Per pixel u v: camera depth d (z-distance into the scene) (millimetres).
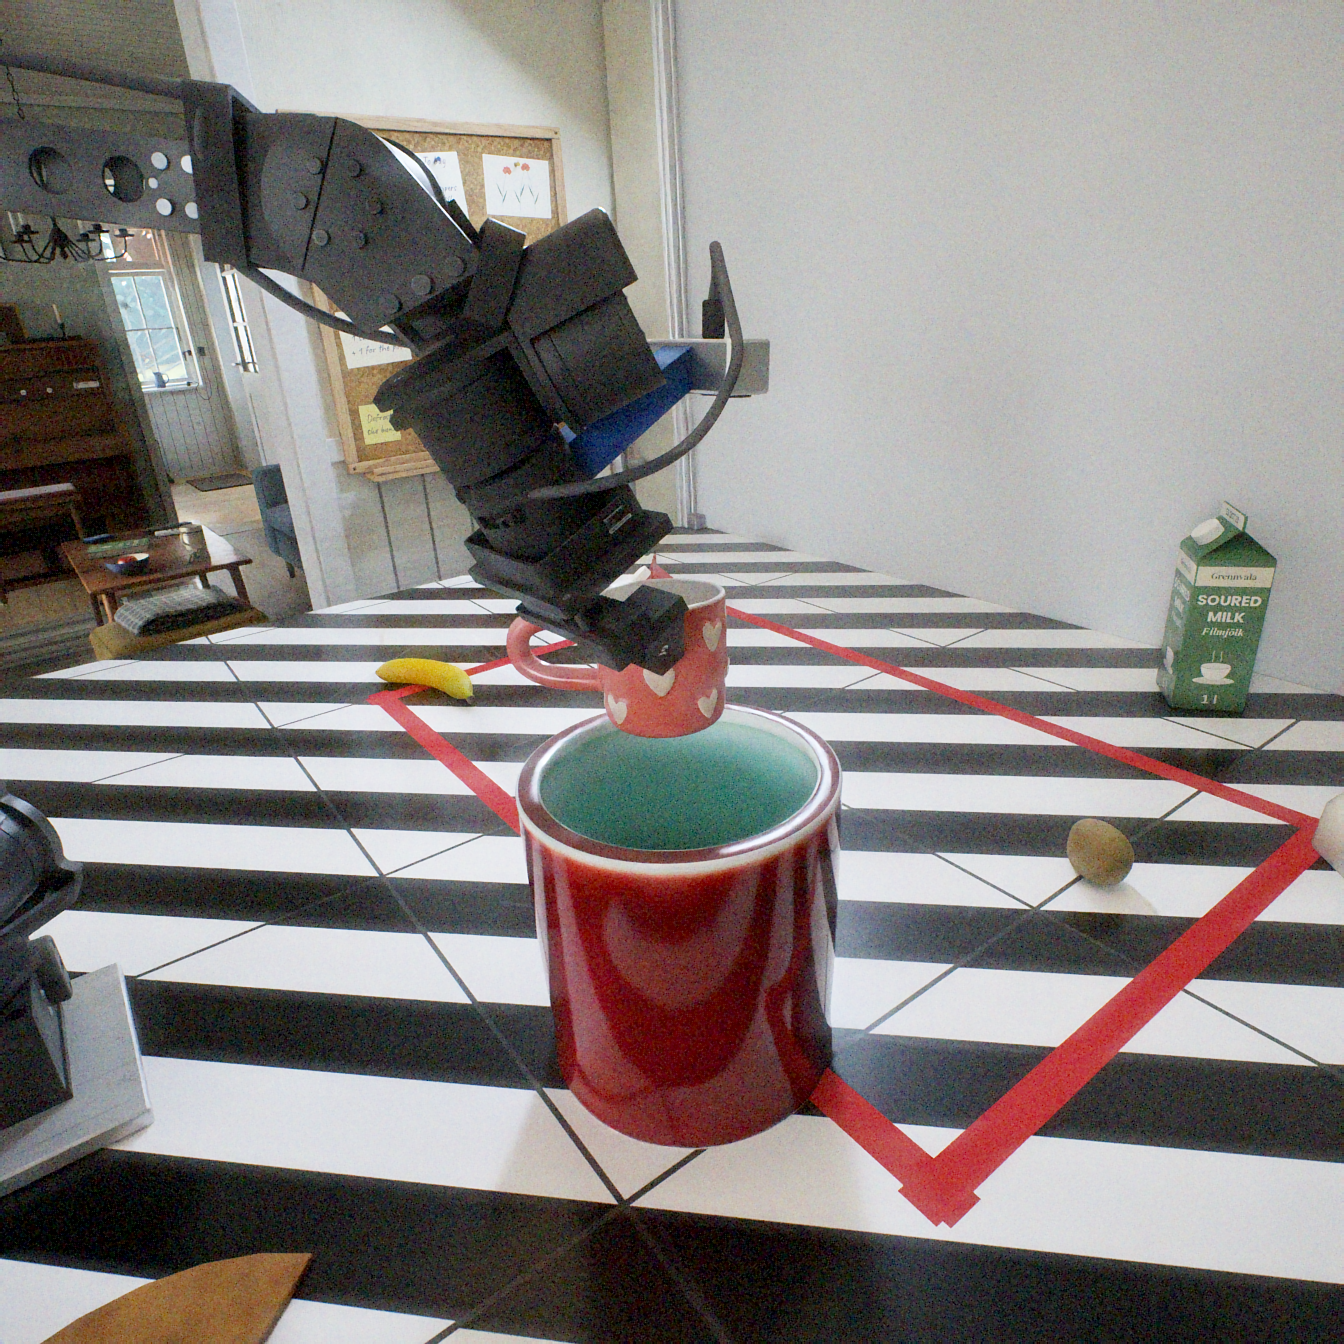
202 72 1449
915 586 1366
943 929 643
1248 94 869
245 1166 495
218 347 7724
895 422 1328
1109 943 620
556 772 528
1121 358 1036
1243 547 870
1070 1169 466
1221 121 893
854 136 1248
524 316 355
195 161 334
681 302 1636
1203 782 805
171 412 7834
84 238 3317
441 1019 589
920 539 1351
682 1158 484
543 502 395
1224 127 892
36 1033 507
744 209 1458
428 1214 463
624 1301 417
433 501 1861
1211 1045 534
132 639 2826
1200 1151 471
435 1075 546
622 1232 448
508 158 1745
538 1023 581
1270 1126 482
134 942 681
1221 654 907
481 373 364
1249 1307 400
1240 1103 496
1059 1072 522
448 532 1902
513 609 1372
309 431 1659
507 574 425
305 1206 471
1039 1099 506
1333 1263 415
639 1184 472
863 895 684
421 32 1598
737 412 1611
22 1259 453
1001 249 1118
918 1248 432
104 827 840
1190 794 788
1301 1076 511
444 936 667
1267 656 997
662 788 589
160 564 3366
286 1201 474
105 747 1001
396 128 1600
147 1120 521
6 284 4746
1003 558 1241
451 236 339
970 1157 475
